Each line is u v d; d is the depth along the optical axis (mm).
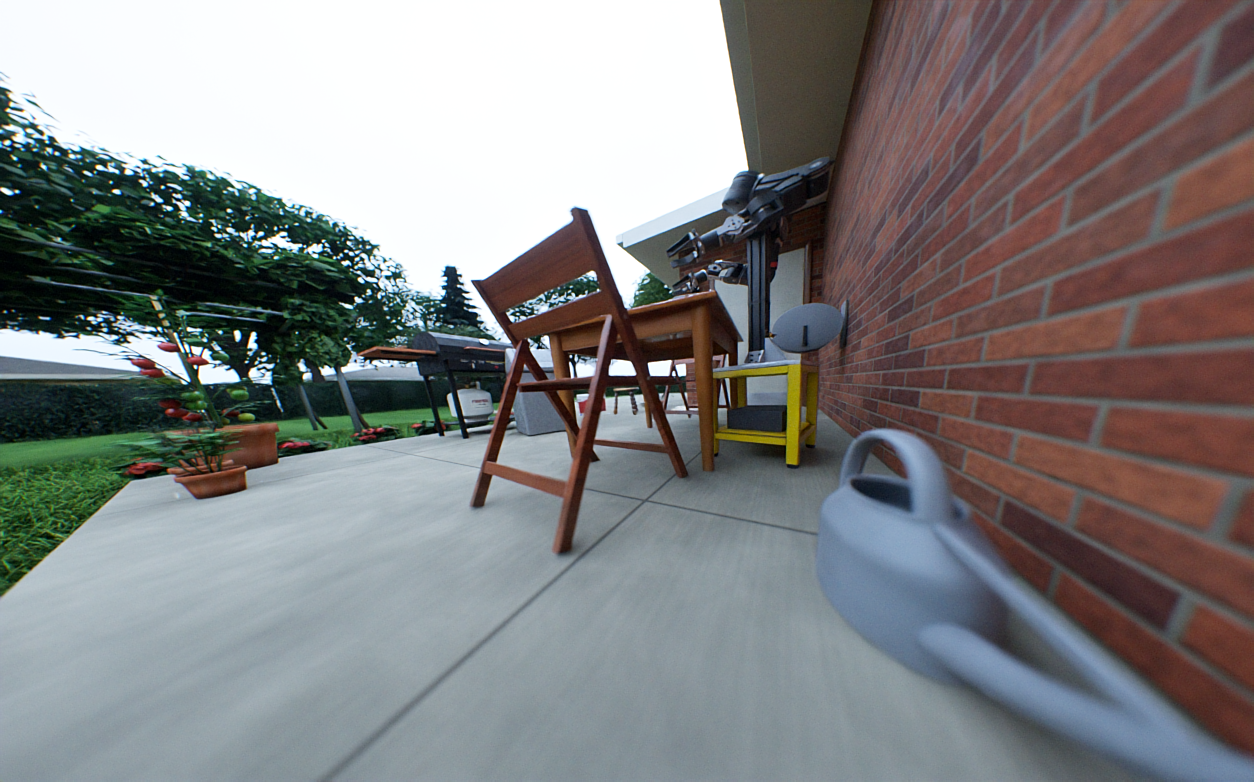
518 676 270
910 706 227
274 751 222
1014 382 374
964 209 487
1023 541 355
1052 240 324
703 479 797
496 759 209
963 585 222
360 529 608
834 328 1384
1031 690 156
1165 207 228
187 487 871
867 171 1084
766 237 889
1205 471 204
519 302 659
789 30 1135
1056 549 313
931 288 592
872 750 201
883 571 258
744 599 348
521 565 445
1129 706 123
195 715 252
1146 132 241
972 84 472
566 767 202
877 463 846
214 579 457
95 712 260
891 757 197
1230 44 196
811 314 1419
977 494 441
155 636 345
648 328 851
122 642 339
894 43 829
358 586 418
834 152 1767
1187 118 216
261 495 895
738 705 234
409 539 551
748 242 912
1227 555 193
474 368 1860
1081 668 140
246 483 1055
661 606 345
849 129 1420
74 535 668
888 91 871
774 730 216
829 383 1890
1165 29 230
